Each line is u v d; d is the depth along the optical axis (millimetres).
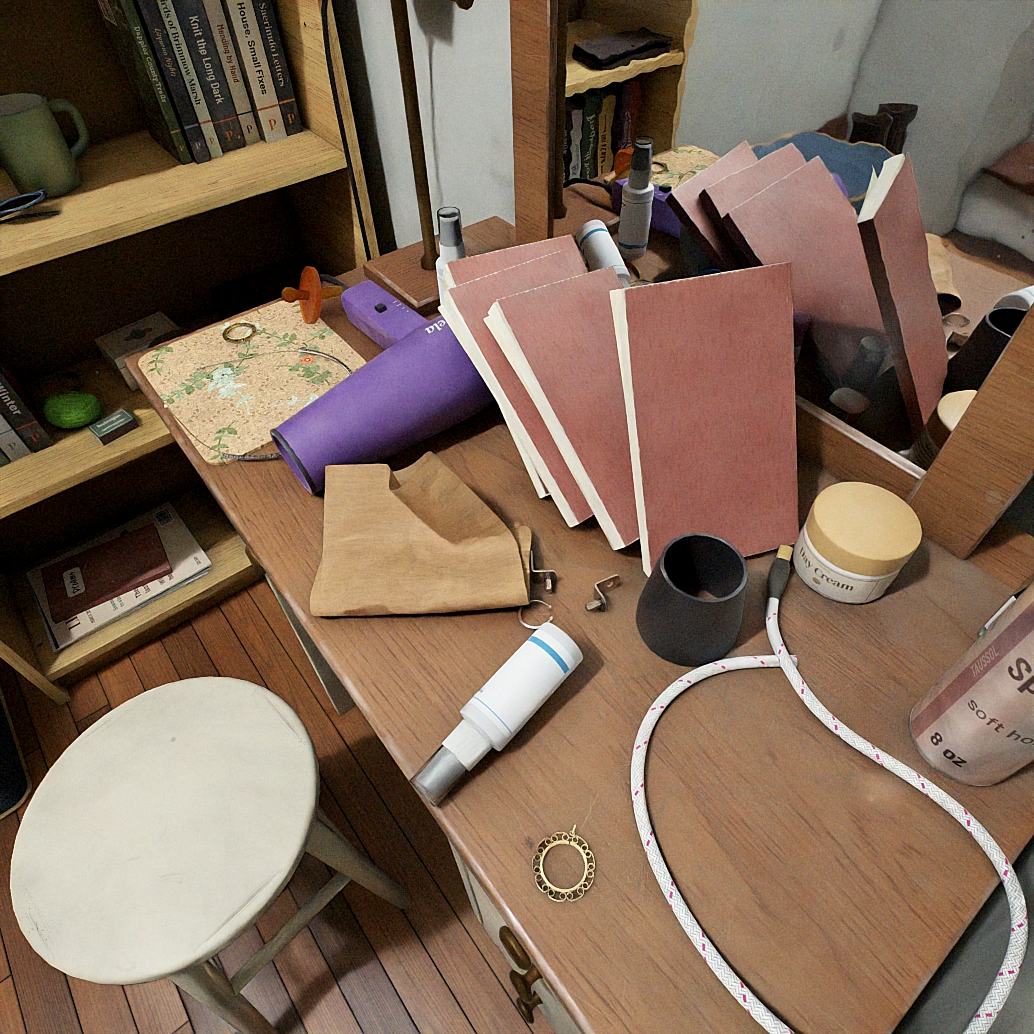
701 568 420
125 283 1098
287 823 633
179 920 583
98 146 954
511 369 457
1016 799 350
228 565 1274
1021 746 313
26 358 1072
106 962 563
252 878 603
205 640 1262
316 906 791
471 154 805
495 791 356
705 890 325
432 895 984
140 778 663
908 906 320
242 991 912
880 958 306
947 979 429
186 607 1272
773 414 421
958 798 351
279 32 912
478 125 768
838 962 306
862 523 406
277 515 482
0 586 1188
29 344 1063
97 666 1221
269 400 559
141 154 935
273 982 918
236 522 479
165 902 593
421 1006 899
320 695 1188
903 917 317
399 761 369
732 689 392
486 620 424
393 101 882
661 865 326
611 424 451
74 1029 888
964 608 425
